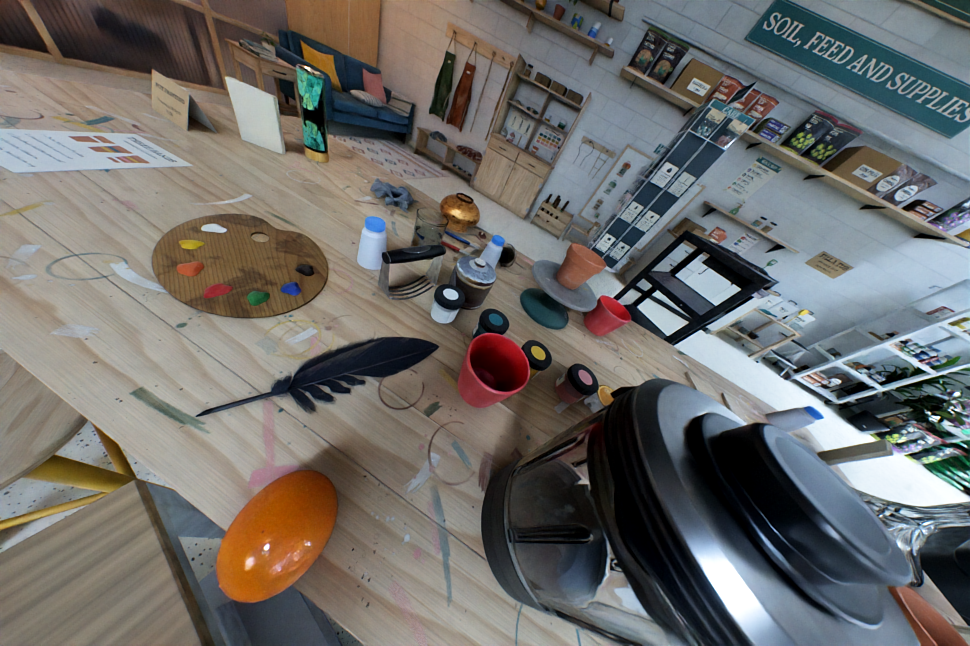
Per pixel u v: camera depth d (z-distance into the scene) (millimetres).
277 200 543
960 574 766
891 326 2973
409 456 293
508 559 218
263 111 629
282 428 264
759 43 2315
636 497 119
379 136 3908
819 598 91
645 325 2262
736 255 1863
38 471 383
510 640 222
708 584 92
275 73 2406
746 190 2869
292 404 283
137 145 487
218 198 474
